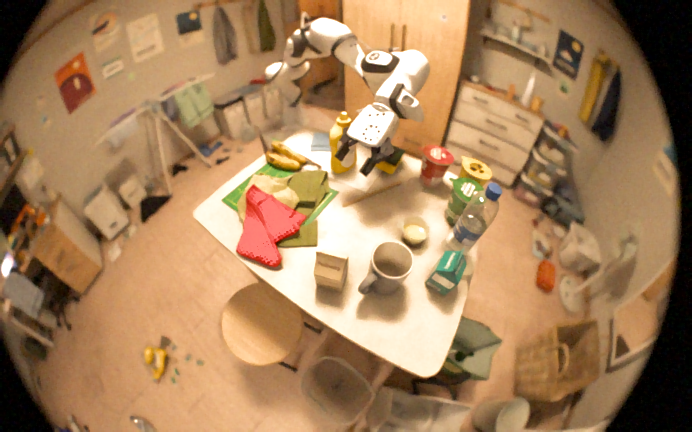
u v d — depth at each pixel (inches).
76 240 35.61
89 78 30.25
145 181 71.09
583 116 32.44
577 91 30.16
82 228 43.94
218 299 43.05
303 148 30.57
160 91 60.25
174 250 52.20
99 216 46.39
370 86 20.81
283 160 26.39
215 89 82.33
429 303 15.09
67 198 38.03
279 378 32.05
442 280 14.30
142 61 46.45
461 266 13.78
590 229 37.37
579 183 47.23
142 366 28.85
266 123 49.25
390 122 17.05
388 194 23.46
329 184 24.97
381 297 15.86
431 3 34.80
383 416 19.97
